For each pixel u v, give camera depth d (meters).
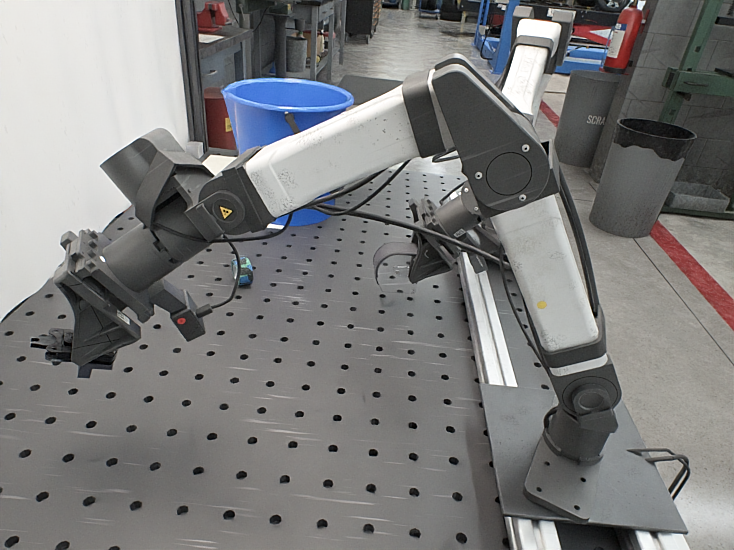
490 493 0.602
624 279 2.574
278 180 0.452
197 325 0.571
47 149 0.857
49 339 0.538
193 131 1.446
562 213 3.230
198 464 0.601
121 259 0.497
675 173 2.816
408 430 0.673
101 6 0.976
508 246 0.459
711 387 1.925
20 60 0.775
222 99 3.226
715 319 2.331
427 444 0.656
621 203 2.922
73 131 0.913
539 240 0.451
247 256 1.014
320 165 0.445
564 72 7.926
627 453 0.612
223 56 2.489
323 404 0.698
